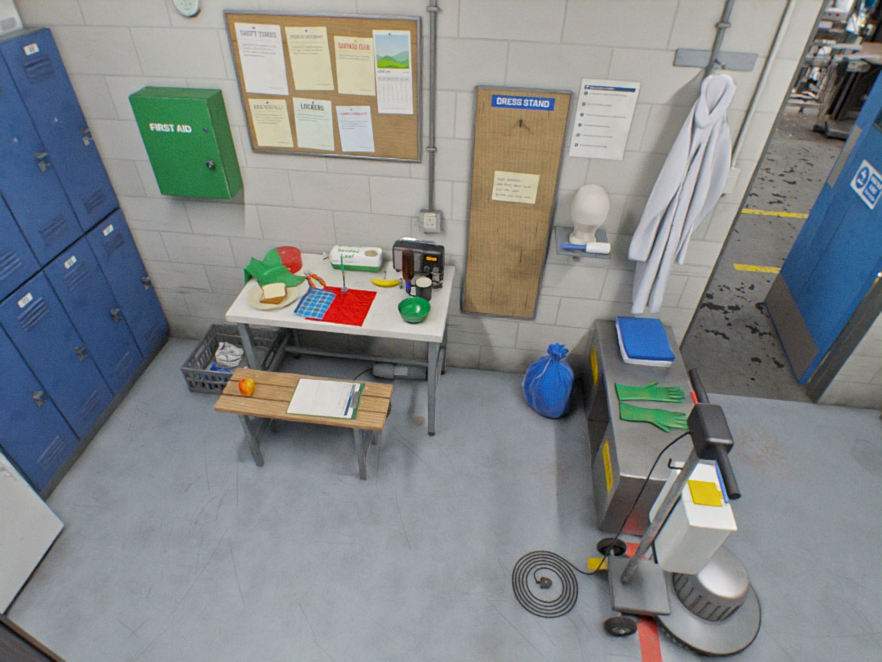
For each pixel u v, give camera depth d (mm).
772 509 2495
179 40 2164
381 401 2400
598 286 2693
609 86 2067
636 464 2112
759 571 2262
